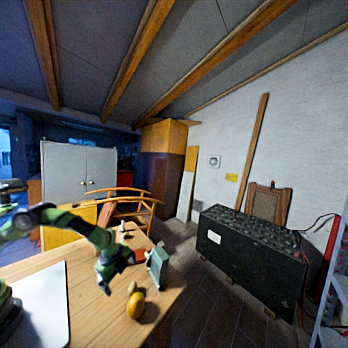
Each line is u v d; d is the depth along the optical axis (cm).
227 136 190.3
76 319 40.5
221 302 106.5
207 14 94.1
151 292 50.6
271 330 91.0
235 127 181.0
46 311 41.2
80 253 66.9
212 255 140.2
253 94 162.9
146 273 58.7
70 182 136.3
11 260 128.2
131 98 189.1
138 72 142.8
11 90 159.1
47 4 82.0
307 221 126.3
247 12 94.3
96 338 36.8
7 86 152.2
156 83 161.4
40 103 179.3
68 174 134.0
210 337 84.5
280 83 141.8
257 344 83.1
